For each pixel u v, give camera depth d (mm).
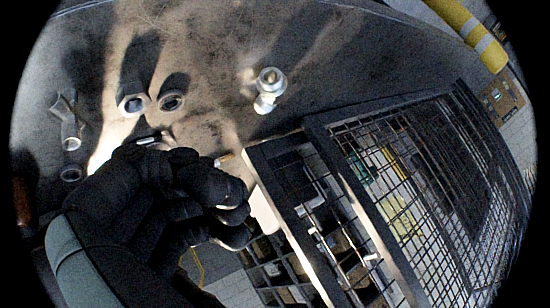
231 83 277
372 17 285
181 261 4182
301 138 487
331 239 2294
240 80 280
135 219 83
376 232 383
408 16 375
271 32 235
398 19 317
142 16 148
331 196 2498
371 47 356
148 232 97
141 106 212
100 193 60
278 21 225
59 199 262
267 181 411
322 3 227
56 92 130
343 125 555
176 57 202
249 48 241
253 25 215
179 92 237
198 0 163
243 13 197
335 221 2551
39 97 137
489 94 3367
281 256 2864
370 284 2322
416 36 390
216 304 92
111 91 190
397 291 2035
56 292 203
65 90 152
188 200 111
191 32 187
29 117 141
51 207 261
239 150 451
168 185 85
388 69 467
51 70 129
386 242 376
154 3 144
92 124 206
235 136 396
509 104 3025
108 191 63
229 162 475
